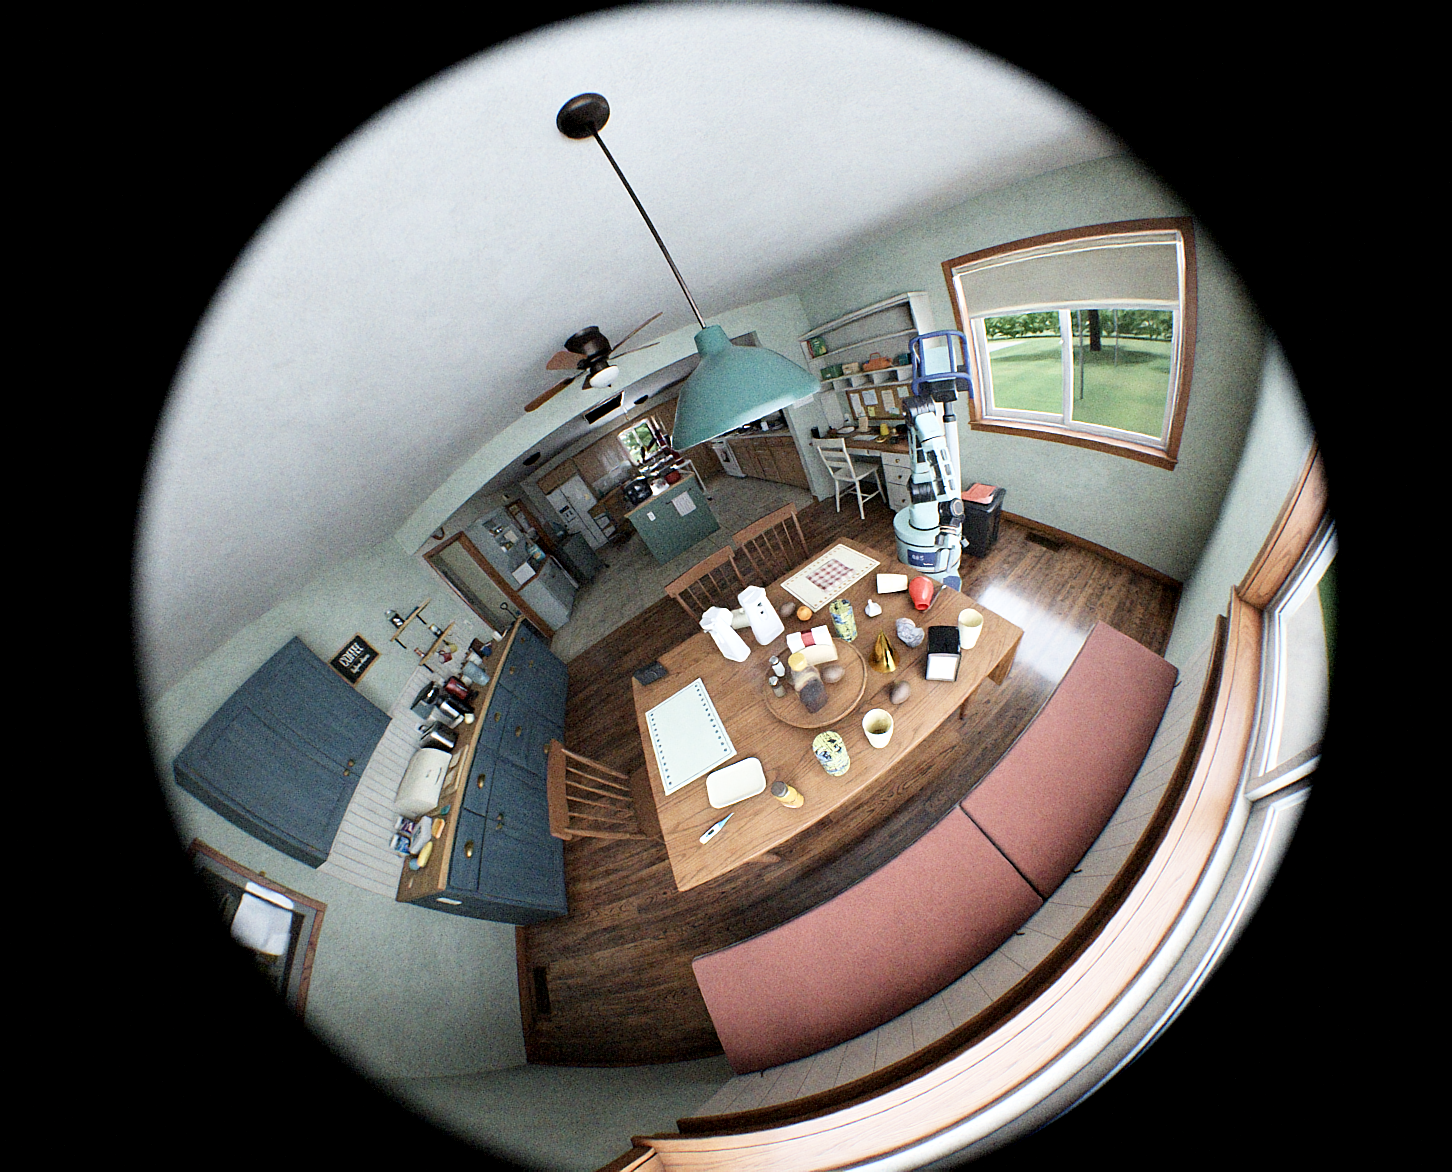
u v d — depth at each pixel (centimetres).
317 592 98.1
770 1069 28.8
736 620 133.1
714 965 60.0
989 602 160.5
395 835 79.8
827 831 116.7
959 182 47.0
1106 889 20.5
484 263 41.0
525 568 377.7
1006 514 197.2
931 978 37.2
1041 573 151.2
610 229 56.1
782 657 107.7
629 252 74.8
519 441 212.3
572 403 216.3
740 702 105.6
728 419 47.8
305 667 66.6
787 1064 29.3
